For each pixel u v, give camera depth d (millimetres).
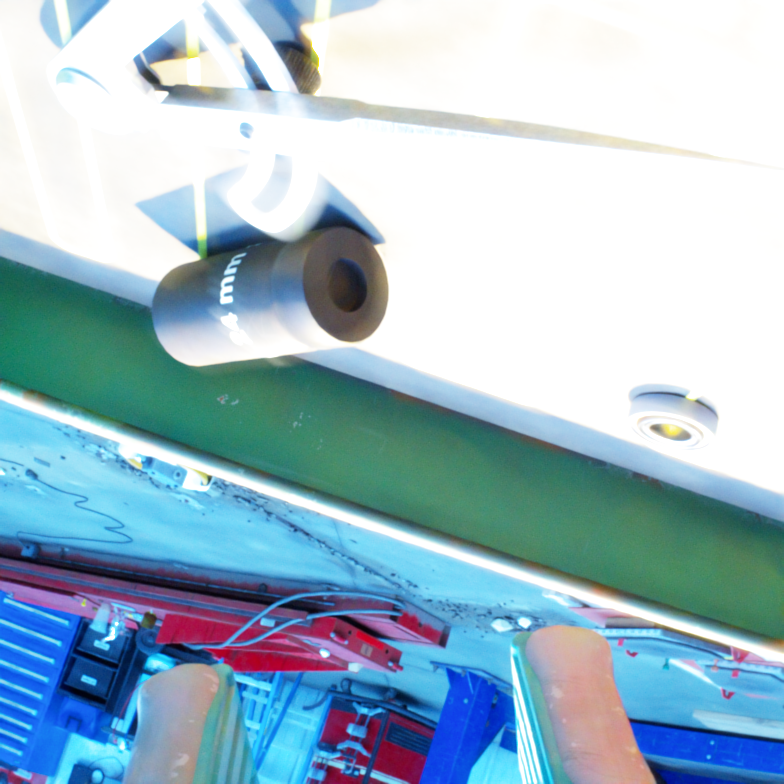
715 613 435
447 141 228
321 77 274
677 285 312
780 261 285
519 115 265
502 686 6312
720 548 445
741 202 268
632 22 223
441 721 6195
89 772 9254
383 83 269
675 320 330
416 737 7973
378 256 341
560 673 146
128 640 8932
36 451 4623
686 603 435
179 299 363
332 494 432
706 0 211
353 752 7765
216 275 351
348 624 5103
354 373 444
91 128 330
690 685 4948
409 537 430
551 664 147
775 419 368
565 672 146
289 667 5784
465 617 4921
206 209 356
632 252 304
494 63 249
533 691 145
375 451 440
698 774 6272
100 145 338
